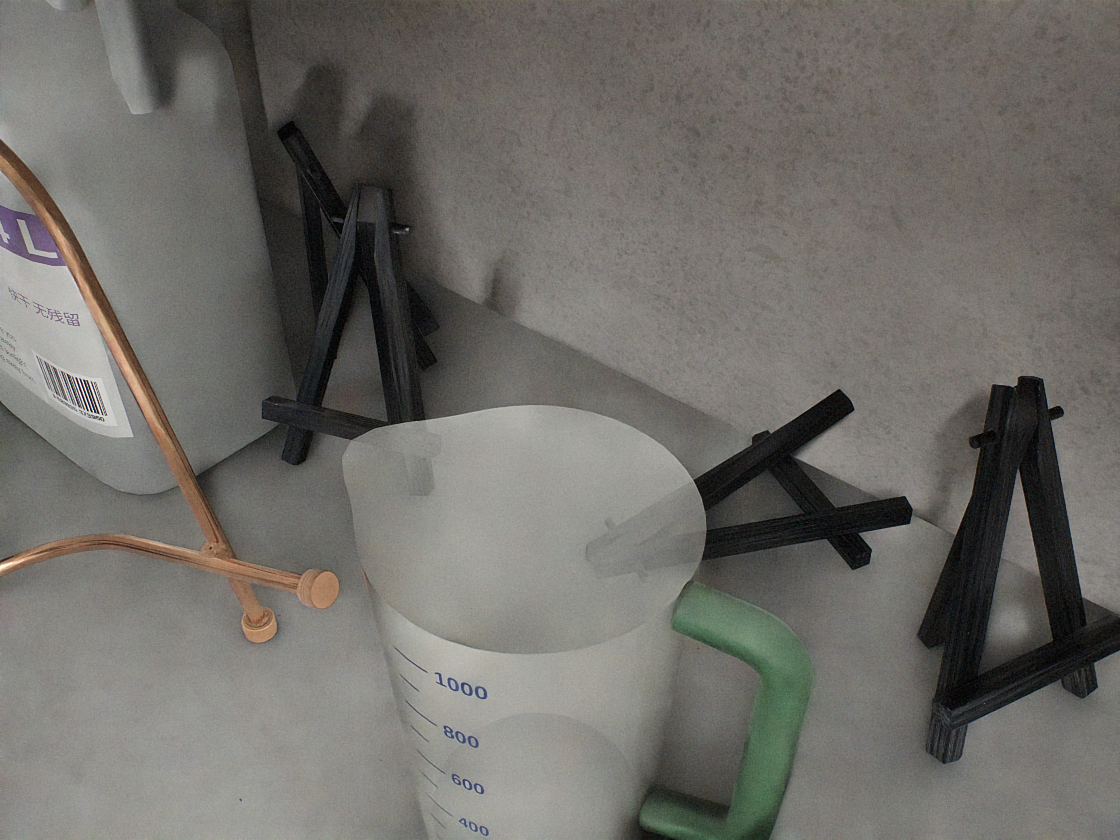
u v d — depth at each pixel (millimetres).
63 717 460
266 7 798
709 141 597
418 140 760
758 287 625
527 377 651
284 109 849
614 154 647
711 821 368
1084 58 450
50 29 447
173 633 496
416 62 721
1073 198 482
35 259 473
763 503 566
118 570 526
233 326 549
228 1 826
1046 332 522
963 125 498
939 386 578
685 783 437
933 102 502
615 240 682
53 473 581
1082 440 539
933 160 516
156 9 477
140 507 561
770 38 541
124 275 487
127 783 435
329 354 556
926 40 490
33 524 550
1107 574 568
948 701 419
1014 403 397
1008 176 496
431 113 737
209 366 547
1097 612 509
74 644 490
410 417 549
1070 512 564
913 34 493
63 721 458
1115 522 549
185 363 534
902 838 419
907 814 427
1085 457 542
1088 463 543
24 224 461
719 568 530
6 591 515
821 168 559
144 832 419
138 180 471
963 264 533
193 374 541
